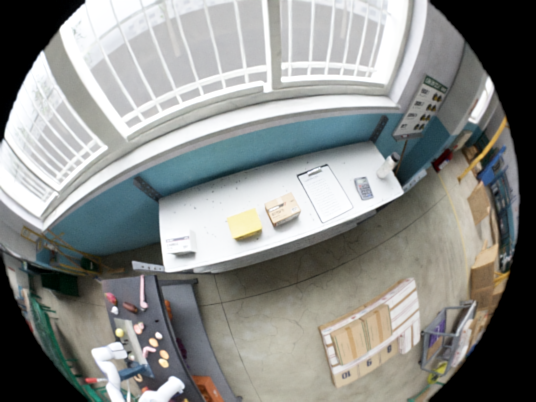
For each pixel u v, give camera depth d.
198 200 0.960
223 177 1.009
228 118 0.721
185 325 1.295
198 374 1.025
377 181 0.917
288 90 0.715
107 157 0.673
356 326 0.996
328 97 0.755
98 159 0.658
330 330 1.137
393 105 0.743
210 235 0.872
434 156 1.162
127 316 0.779
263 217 0.890
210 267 1.182
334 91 0.755
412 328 0.883
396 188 0.885
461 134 1.338
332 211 0.866
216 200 0.951
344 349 0.915
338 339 0.972
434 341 0.627
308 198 0.912
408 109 0.782
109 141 0.595
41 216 0.602
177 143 0.689
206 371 1.052
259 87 0.682
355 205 0.871
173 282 1.178
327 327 1.234
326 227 0.840
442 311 0.850
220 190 0.974
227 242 0.851
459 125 0.598
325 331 1.159
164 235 0.889
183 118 0.699
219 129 0.696
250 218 0.810
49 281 1.098
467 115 0.434
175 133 0.720
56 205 0.667
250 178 0.989
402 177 1.801
